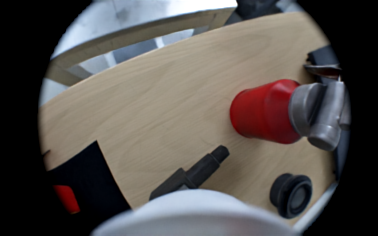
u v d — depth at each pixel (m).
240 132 0.180
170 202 0.060
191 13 0.196
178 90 0.166
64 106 0.134
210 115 0.176
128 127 0.152
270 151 0.201
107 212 0.146
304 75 0.219
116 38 0.187
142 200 0.157
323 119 0.085
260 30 0.195
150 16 0.179
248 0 0.984
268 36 0.199
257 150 0.195
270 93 0.121
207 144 0.176
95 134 0.144
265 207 0.202
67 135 0.136
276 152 0.204
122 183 0.151
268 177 0.201
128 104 0.152
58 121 0.133
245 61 0.188
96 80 0.143
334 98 0.085
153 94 0.159
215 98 0.178
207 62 0.174
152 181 0.160
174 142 0.165
